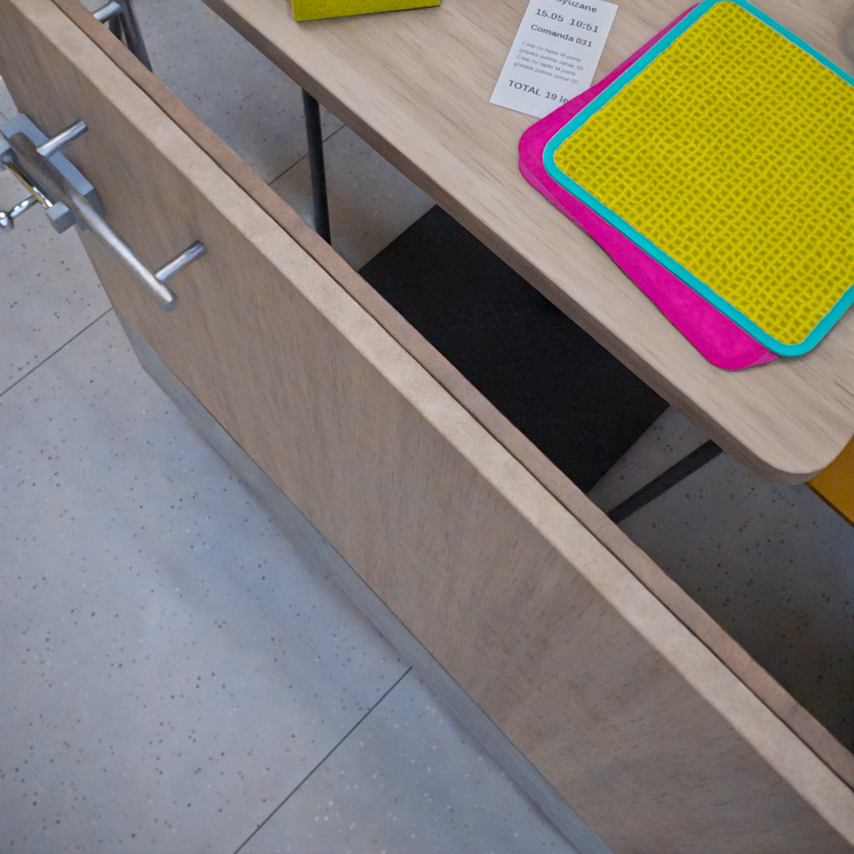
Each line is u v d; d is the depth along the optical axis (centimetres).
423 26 74.5
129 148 65.6
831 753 48.5
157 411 139.3
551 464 53.7
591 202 67.9
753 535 136.1
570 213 68.0
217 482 135.7
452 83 72.5
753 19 75.0
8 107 158.5
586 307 65.8
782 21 76.3
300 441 83.9
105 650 126.3
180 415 139.2
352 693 125.6
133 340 119.9
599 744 71.9
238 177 60.1
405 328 56.6
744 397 63.6
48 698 123.7
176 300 65.4
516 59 73.6
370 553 92.1
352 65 72.8
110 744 121.9
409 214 154.0
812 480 91.2
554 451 137.9
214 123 159.1
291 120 160.0
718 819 61.0
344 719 124.3
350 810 120.2
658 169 69.2
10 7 65.7
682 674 49.7
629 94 71.7
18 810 118.6
